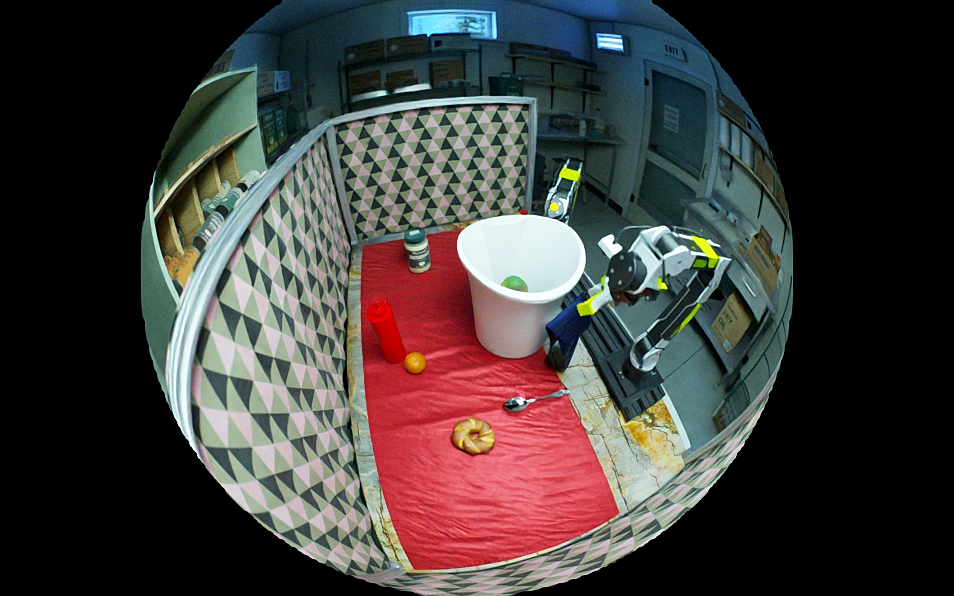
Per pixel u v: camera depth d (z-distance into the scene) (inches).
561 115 112.28
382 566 9.28
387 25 67.92
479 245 31.97
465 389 29.79
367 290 42.09
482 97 39.96
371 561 9.03
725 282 61.74
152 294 6.69
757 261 33.38
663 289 15.92
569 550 11.10
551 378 30.24
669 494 10.83
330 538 8.23
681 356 59.14
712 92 37.07
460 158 47.83
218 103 16.44
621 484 18.09
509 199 55.89
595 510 16.26
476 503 19.23
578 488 19.18
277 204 19.93
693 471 11.74
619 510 15.12
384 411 27.44
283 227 21.18
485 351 33.67
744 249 37.89
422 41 65.62
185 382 3.98
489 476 21.69
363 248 50.51
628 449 21.49
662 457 18.94
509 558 12.75
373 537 29.11
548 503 18.40
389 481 20.89
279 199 20.26
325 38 62.18
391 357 31.33
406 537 15.28
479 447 23.24
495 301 25.96
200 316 6.64
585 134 95.67
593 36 81.65
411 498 19.51
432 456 23.56
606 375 27.80
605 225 110.54
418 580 7.54
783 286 24.77
